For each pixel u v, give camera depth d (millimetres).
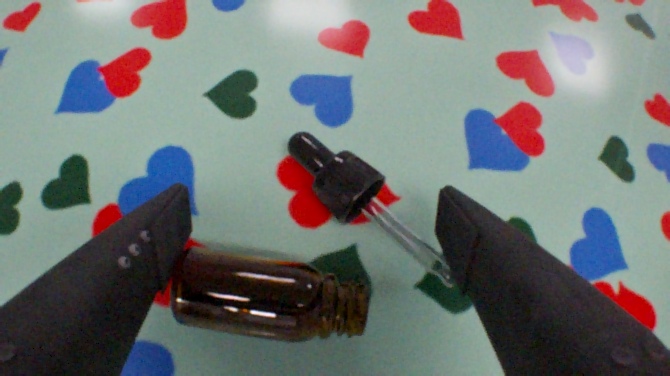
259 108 175
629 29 220
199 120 171
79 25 189
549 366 69
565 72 197
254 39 189
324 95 179
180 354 135
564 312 73
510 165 173
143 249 105
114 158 162
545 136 180
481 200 165
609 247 161
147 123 169
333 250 154
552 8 217
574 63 201
